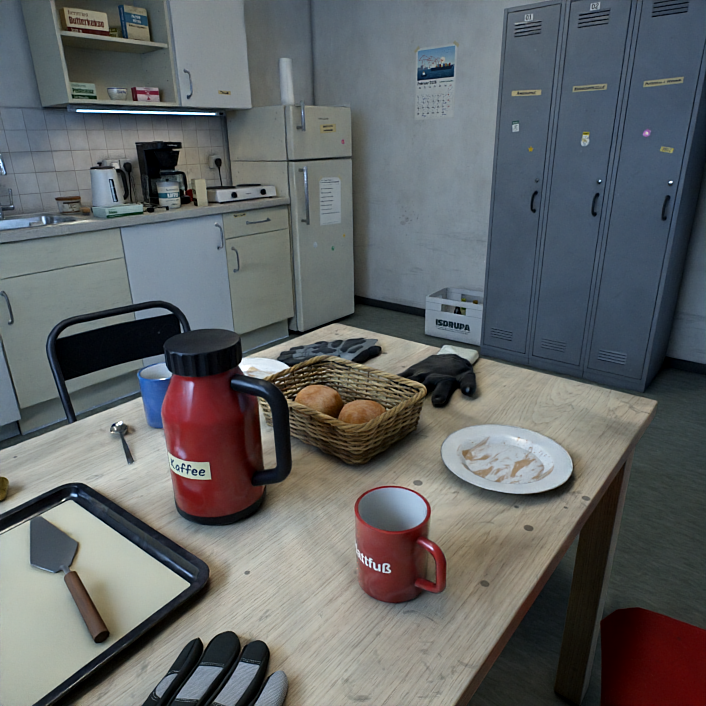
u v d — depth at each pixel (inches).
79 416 103.94
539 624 56.90
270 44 144.51
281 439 26.02
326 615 22.36
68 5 105.69
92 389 105.93
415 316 157.94
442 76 133.11
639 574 63.03
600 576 43.44
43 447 35.60
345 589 23.64
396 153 147.82
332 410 36.65
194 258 114.19
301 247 134.98
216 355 25.16
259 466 28.41
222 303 122.38
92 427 38.00
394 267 159.35
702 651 32.69
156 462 33.57
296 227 132.67
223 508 27.31
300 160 132.26
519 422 37.15
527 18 101.01
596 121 98.56
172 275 111.06
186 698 18.09
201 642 20.74
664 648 33.05
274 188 130.93
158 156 116.97
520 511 28.29
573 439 34.89
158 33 112.32
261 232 126.57
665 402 103.34
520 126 107.46
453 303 134.35
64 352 57.94
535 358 119.69
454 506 28.81
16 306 89.95
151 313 109.29
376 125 149.36
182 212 108.80
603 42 94.34
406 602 22.89
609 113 96.86
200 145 134.73
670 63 89.13
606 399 40.07
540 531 26.81
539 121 104.89
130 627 21.88
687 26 86.36
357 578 23.83
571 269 109.07
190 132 131.89
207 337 26.87
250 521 28.07
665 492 77.35
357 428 30.84
